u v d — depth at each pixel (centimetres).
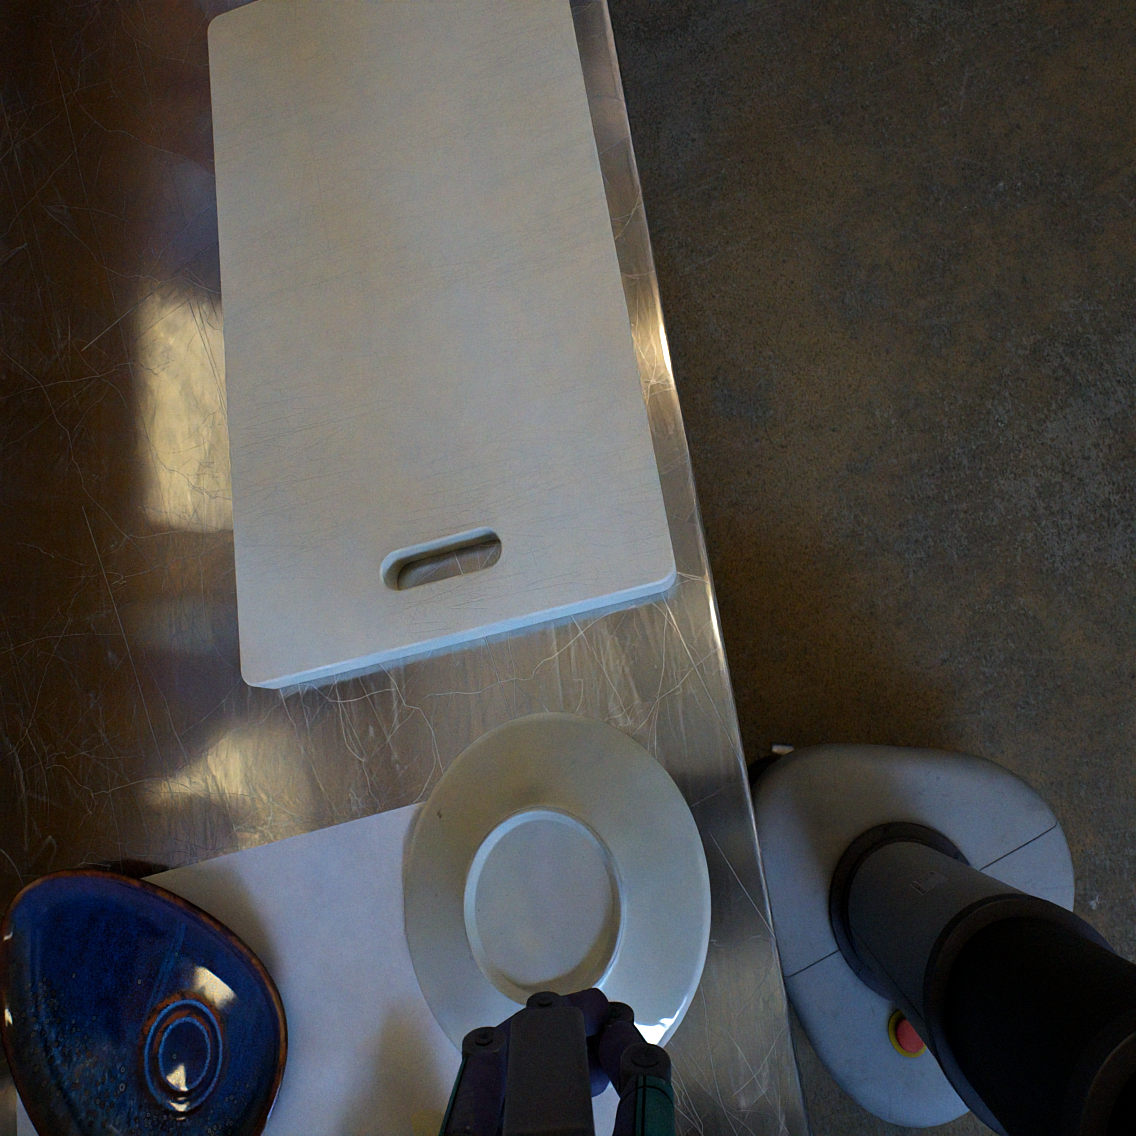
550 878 28.2
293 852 32.1
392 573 33.1
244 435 34.6
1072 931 51.6
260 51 39.0
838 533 119.7
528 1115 10.4
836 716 114.4
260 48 39.1
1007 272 123.1
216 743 33.8
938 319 123.6
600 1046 19.0
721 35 141.8
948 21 133.9
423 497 32.3
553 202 34.1
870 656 115.2
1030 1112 38.3
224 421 37.1
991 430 118.6
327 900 31.5
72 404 39.0
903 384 122.6
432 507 32.2
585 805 28.7
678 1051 28.0
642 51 144.2
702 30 142.7
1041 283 121.8
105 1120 30.6
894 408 122.1
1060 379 118.3
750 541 122.0
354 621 31.8
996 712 110.5
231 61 39.3
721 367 128.7
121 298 39.8
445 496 32.2
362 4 38.4
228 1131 29.6
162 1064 30.8
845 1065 82.6
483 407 32.7
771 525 121.9
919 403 121.5
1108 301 119.3
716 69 140.5
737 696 117.6
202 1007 30.9
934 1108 80.3
